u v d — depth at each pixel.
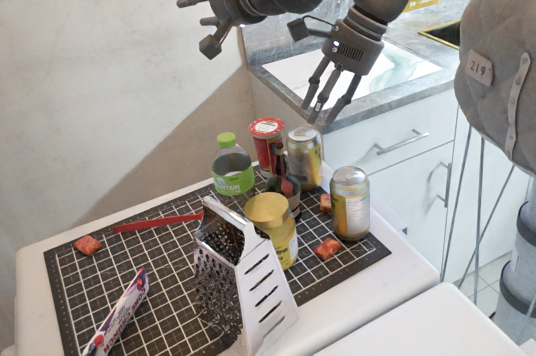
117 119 1.401
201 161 1.604
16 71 1.224
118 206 1.528
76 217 1.476
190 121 1.518
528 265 0.994
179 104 1.474
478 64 0.786
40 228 1.436
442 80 1.309
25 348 0.701
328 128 1.169
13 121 1.272
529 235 0.957
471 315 0.692
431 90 1.291
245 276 0.599
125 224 0.874
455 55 1.439
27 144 1.313
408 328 0.680
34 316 0.744
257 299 0.625
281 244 0.738
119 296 0.758
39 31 1.209
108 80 1.340
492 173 1.639
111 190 1.492
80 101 1.329
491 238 1.834
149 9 1.310
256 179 0.984
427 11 1.782
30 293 0.782
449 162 1.493
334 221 0.805
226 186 0.757
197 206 0.925
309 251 0.807
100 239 0.869
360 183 0.757
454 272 1.811
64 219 1.460
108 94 1.357
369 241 0.817
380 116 1.255
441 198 1.524
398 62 1.424
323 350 0.663
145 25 1.324
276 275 0.643
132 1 1.281
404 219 1.510
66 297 0.765
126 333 0.701
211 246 0.677
